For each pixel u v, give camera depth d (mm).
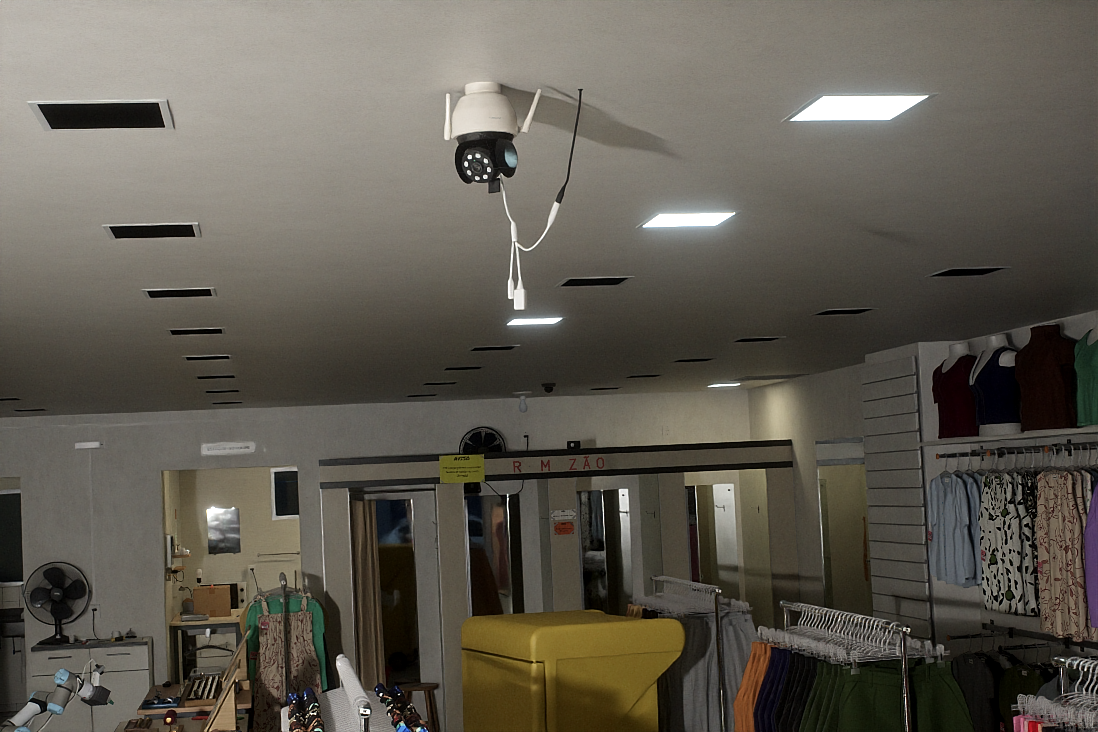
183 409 12363
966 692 8550
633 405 13092
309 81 2733
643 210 4208
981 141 3504
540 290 5840
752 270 5549
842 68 2813
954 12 2493
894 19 2518
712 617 7730
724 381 12000
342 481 11643
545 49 2603
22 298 5377
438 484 11751
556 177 3698
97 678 6531
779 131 3310
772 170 3734
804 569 11990
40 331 6413
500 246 4723
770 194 4054
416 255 4824
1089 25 2600
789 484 12159
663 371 10562
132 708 11883
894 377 9328
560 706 6788
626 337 7923
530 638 6763
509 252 4853
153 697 9419
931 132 3387
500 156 2767
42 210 3799
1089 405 7183
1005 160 3737
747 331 7903
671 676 7549
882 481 9564
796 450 12081
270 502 16178
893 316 7474
